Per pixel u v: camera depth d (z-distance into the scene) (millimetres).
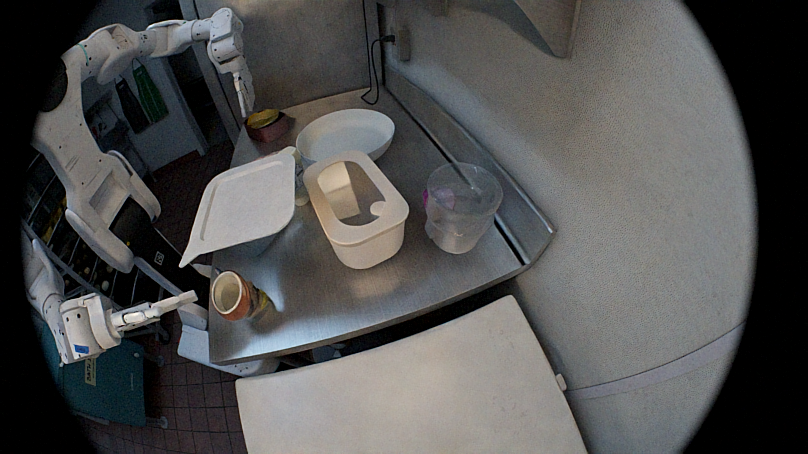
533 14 198
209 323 420
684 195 147
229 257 522
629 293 254
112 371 612
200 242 315
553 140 349
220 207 367
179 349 829
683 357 139
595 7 161
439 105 699
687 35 65
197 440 807
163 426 796
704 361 99
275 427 326
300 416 343
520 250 489
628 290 256
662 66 120
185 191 2158
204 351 838
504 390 352
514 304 450
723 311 86
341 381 385
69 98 155
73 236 591
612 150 243
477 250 500
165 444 723
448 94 634
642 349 221
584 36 205
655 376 184
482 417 328
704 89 78
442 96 670
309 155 725
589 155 286
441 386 371
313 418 342
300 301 453
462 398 354
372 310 437
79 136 217
